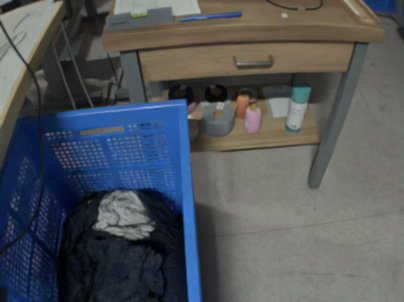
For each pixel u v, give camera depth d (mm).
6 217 697
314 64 852
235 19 744
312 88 1702
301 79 1397
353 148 1446
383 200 1270
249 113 1205
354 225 1212
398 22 2153
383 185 1315
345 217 1236
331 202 1282
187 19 738
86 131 1568
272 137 1261
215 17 741
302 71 869
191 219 632
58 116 821
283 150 1453
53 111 1671
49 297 853
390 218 1216
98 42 2061
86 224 823
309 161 1411
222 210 1284
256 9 776
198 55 812
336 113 1000
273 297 1065
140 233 844
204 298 1076
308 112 1339
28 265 768
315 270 1114
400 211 1230
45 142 887
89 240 800
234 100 1393
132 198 901
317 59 839
